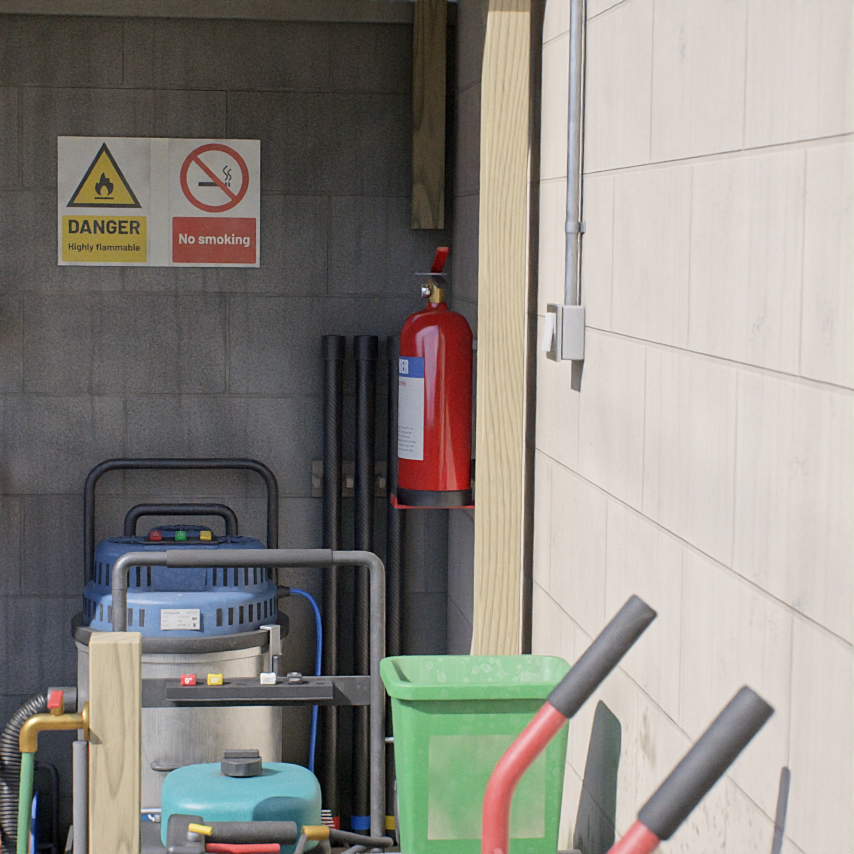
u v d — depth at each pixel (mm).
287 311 4599
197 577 4149
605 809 2908
